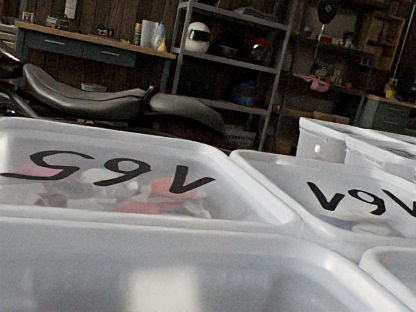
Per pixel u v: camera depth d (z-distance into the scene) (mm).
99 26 3749
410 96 5104
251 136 4220
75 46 3333
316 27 4507
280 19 4378
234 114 4502
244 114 4535
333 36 4591
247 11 3898
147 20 4001
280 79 4541
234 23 4249
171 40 4124
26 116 1511
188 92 4007
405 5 4763
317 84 4152
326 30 4549
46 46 3273
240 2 4212
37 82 1375
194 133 1452
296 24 4432
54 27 3330
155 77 4078
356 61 4623
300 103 4685
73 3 3739
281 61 4035
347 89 4292
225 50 3929
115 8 3891
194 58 4223
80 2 3794
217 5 3877
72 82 3947
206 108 1469
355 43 4681
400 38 4854
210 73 3999
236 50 3962
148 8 3975
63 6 3762
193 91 4015
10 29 3880
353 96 4631
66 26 3595
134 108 1361
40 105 1540
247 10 3892
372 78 4883
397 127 4407
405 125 4584
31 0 3677
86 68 3952
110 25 3916
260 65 4277
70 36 3278
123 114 1336
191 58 4214
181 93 3995
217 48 4002
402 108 4364
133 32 3994
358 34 4652
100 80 4016
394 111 4344
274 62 4468
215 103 3955
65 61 3884
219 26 4212
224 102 4079
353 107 4607
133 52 3473
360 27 4636
